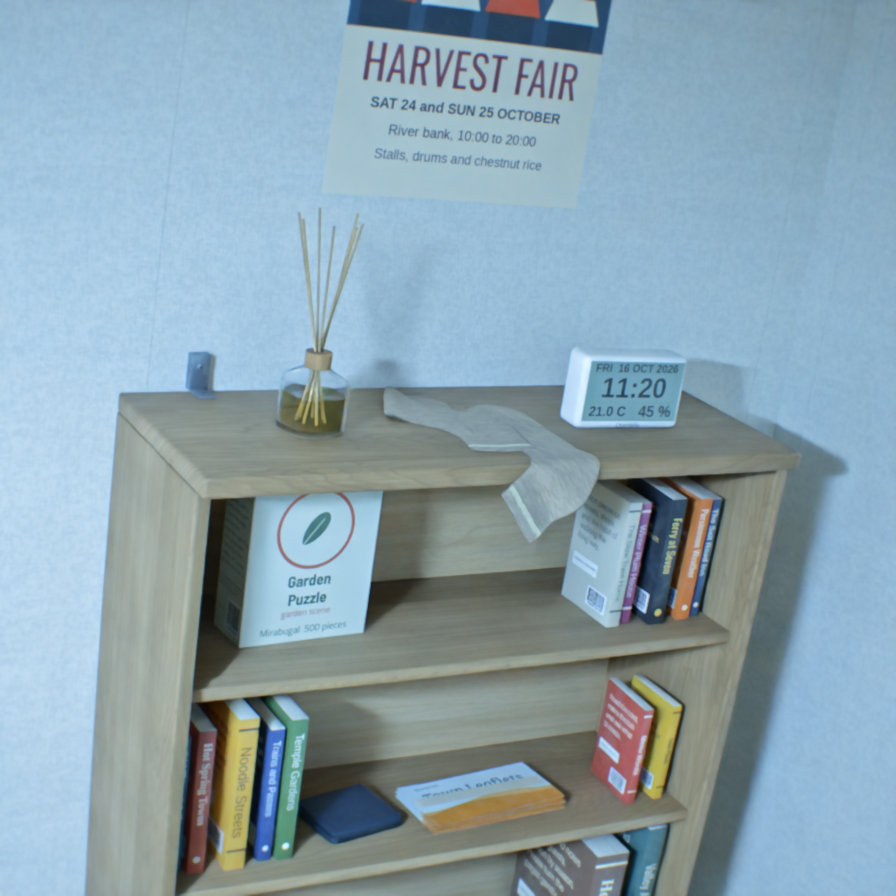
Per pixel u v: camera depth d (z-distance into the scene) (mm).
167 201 1904
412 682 2301
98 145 1839
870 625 2315
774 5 2213
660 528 2169
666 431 2110
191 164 1901
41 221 1839
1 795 2071
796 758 2458
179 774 1848
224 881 1975
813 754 2425
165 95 1856
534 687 2412
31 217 1831
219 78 1880
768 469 2087
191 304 1964
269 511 1915
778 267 2378
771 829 2511
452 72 2018
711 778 2273
